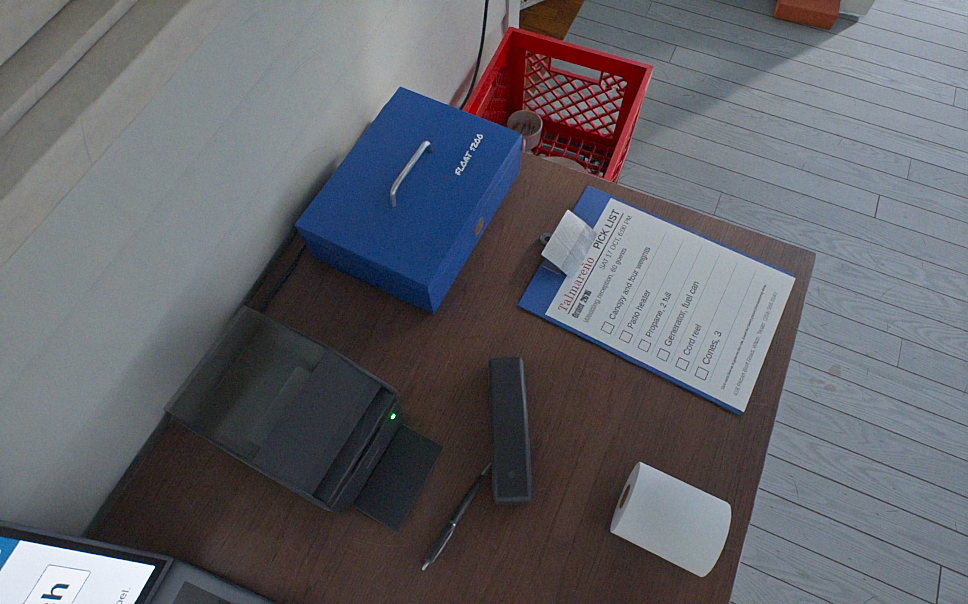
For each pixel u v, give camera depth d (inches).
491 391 28.95
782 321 31.77
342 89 34.49
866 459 57.16
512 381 29.14
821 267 66.00
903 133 73.75
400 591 26.53
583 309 32.07
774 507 55.43
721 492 28.12
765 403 29.90
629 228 34.18
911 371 60.81
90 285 22.74
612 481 28.40
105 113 19.14
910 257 66.38
